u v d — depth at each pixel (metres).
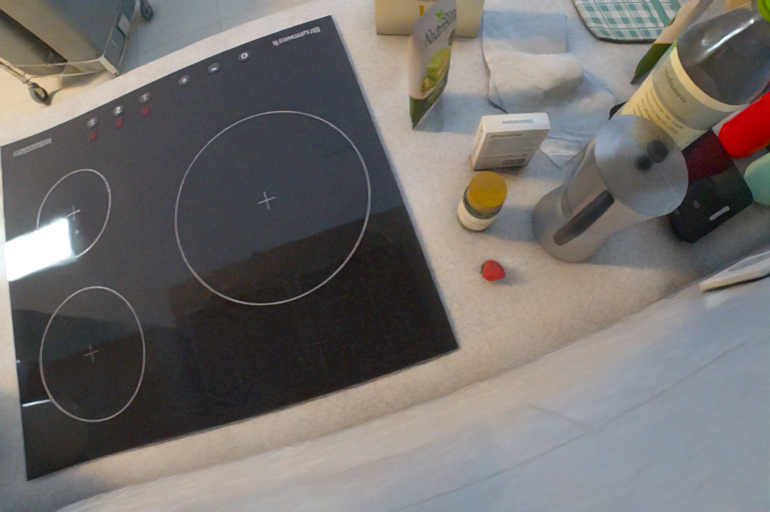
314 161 0.503
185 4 1.698
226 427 0.434
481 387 0.396
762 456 0.083
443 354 0.456
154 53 1.627
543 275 0.477
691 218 0.470
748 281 0.294
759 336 0.161
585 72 0.546
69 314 0.456
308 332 0.455
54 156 0.510
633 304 0.468
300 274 0.470
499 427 0.224
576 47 0.557
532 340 0.459
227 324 0.456
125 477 0.415
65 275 0.468
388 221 0.485
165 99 0.529
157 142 0.512
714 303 0.281
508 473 0.149
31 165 0.507
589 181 0.335
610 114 0.504
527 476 0.138
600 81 0.543
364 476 0.216
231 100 0.525
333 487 0.211
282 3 1.680
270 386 0.441
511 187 0.502
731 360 0.151
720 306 0.260
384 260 0.474
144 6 1.607
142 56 1.625
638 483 0.097
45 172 0.504
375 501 0.168
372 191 0.493
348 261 0.474
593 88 0.519
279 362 0.447
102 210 0.489
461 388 0.441
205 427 0.428
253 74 0.535
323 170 0.500
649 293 0.471
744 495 0.073
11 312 0.455
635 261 0.481
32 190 0.497
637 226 0.492
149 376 0.440
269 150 0.506
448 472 0.177
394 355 0.450
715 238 0.489
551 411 0.213
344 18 0.565
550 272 0.478
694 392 0.140
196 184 0.496
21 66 1.411
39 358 0.441
